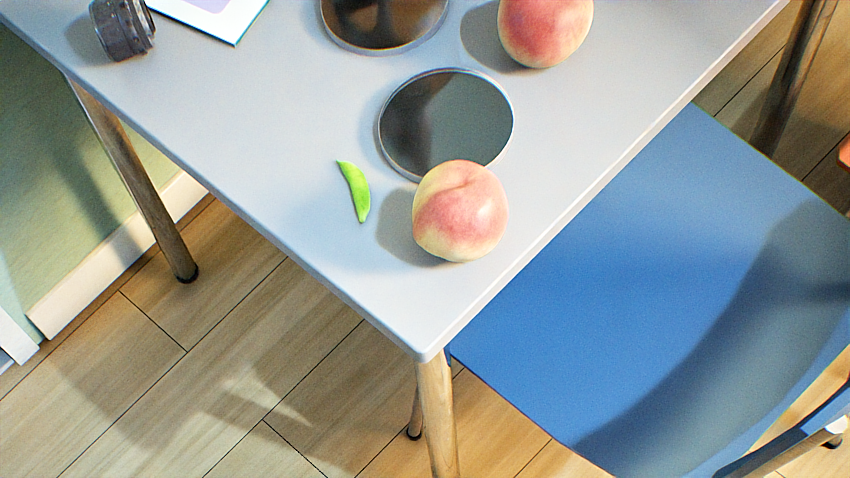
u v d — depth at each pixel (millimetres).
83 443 1736
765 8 945
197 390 1735
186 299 1792
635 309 1188
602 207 1225
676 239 1203
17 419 1768
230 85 1006
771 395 1126
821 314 1147
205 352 1755
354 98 980
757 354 1149
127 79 1026
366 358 1708
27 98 1428
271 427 1695
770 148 1537
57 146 1528
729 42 940
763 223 1190
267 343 1743
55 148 1528
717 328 1168
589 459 1125
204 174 979
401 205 938
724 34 943
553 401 1156
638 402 1149
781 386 1127
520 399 1157
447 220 848
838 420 801
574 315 1191
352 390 1695
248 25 1018
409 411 1669
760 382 1138
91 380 1770
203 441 1705
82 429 1744
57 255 1689
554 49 912
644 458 1120
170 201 1789
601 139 929
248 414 1708
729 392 1139
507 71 965
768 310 1162
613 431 1137
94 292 1804
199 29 1026
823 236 1168
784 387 1125
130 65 1031
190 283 1800
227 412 1715
